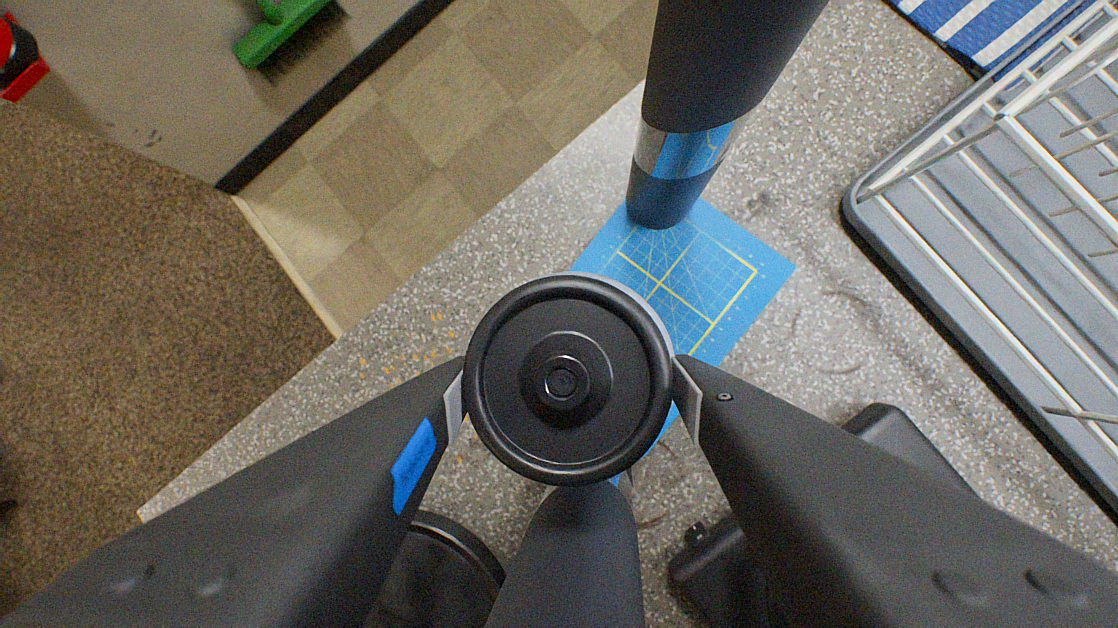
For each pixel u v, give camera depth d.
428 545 0.322
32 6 0.769
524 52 1.302
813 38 0.325
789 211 0.321
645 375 0.121
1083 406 0.290
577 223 0.338
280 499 0.068
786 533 0.067
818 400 0.313
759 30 0.119
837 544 0.058
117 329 1.405
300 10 1.013
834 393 0.312
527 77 1.297
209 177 1.278
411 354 0.347
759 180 0.325
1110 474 0.287
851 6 0.323
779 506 0.070
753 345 0.319
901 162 0.285
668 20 0.136
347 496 0.069
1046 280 0.296
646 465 0.323
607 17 1.279
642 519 0.322
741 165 0.327
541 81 1.292
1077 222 0.296
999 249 0.300
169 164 1.167
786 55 0.136
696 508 0.318
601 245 0.332
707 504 0.317
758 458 0.079
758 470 0.078
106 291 1.416
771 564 0.072
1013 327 0.297
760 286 0.318
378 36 1.270
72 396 1.411
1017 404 0.299
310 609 0.054
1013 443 0.298
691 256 0.324
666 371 0.118
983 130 0.201
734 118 0.168
